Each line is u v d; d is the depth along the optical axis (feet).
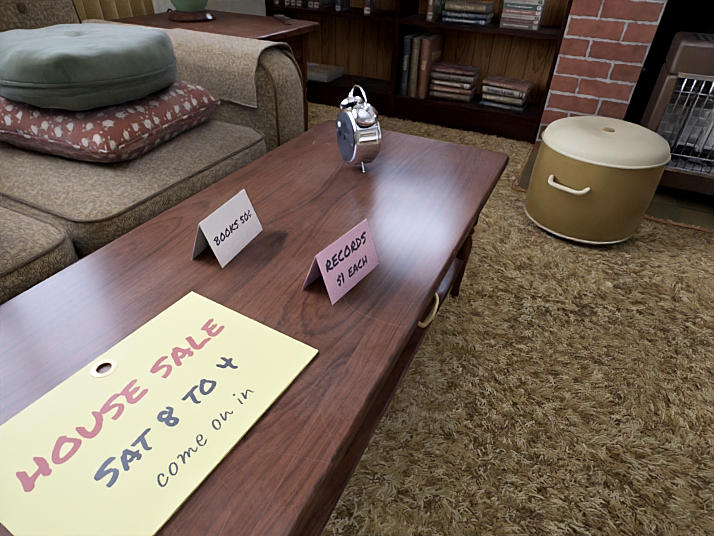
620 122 5.013
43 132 2.941
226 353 1.773
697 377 3.590
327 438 1.498
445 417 3.248
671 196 6.136
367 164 3.313
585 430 3.176
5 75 2.696
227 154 3.421
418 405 3.290
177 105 3.334
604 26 6.069
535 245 5.078
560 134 4.777
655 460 3.011
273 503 1.322
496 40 7.841
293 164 3.272
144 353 1.759
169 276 2.170
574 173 4.653
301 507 1.316
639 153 4.416
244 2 7.917
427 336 3.905
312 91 8.911
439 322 4.021
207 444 1.456
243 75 3.688
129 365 1.709
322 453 1.454
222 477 1.380
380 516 2.652
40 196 2.760
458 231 2.590
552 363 3.675
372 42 8.793
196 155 3.299
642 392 3.455
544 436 3.128
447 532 2.618
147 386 1.633
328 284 2.014
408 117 8.320
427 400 3.334
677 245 5.194
